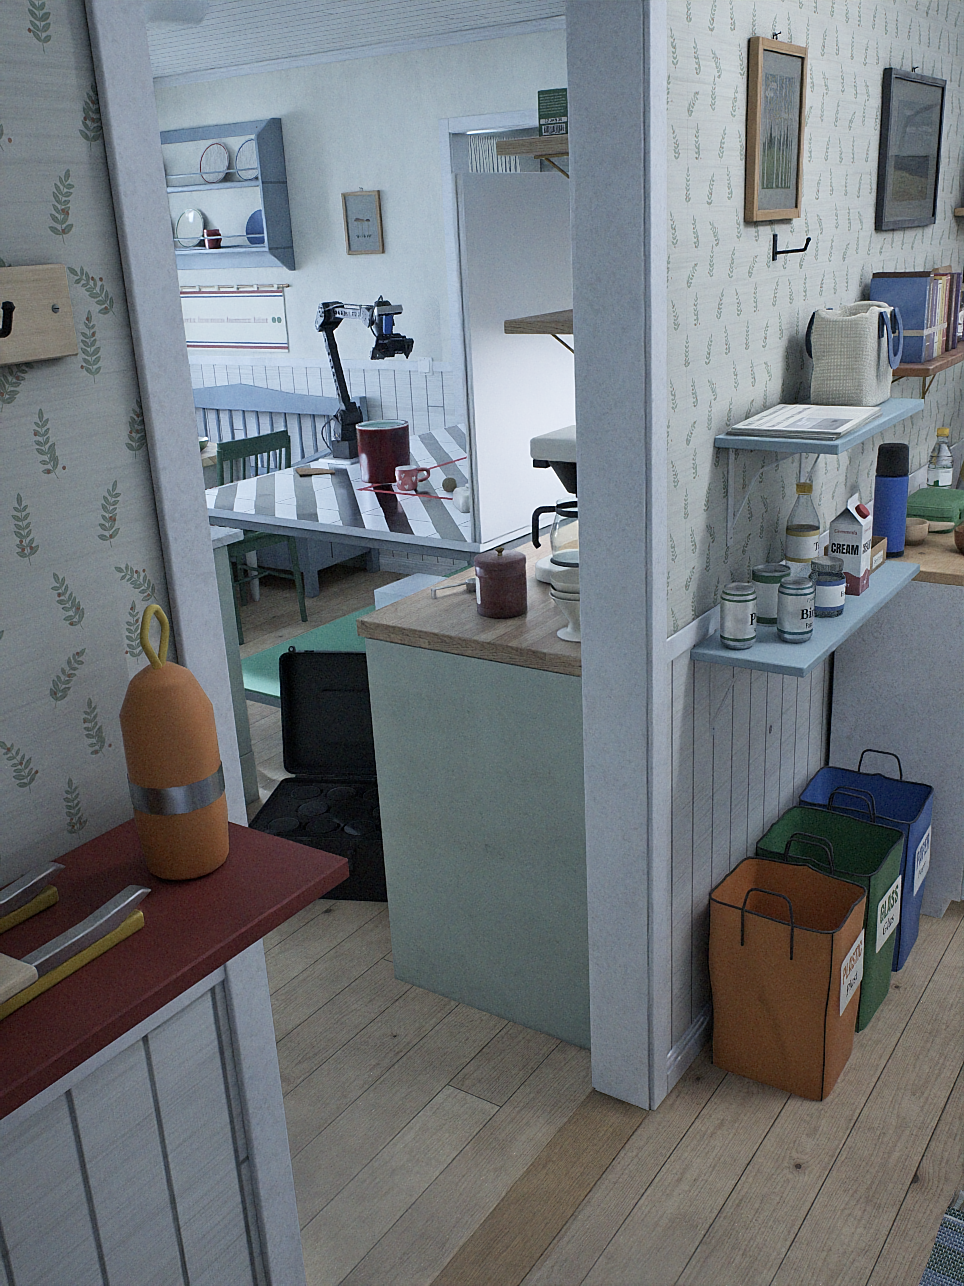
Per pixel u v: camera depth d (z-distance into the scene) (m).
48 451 1.043
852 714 2.980
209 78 5.956
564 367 3.544
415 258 5.625
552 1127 2.390
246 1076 1.362
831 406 2.372
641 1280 2.037
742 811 2.624
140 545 1.142
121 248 1.071
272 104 5.813
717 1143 2.327
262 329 6.269
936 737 2.879
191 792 1.028
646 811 2.201
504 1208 2.195
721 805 2.513
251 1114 1.379
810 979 2.338
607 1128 2.374
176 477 1.151
